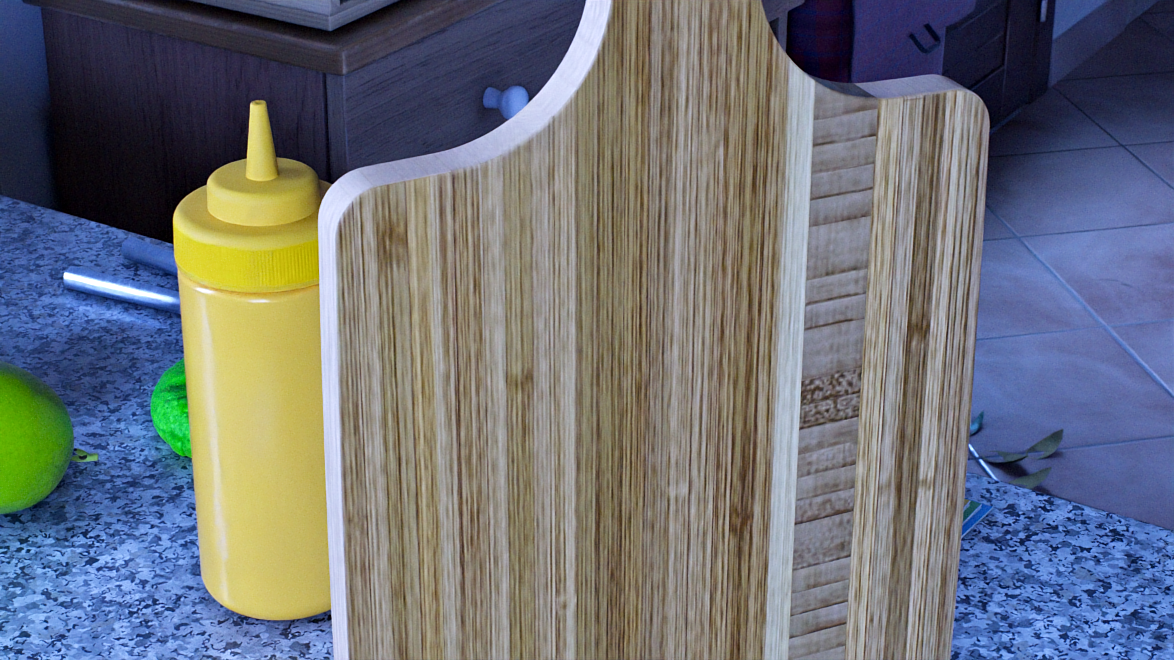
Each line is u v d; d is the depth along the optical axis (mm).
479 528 672
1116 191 3581
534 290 647
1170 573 946
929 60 2642
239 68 1777
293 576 896
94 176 1910
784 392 698
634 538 697
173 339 1136
